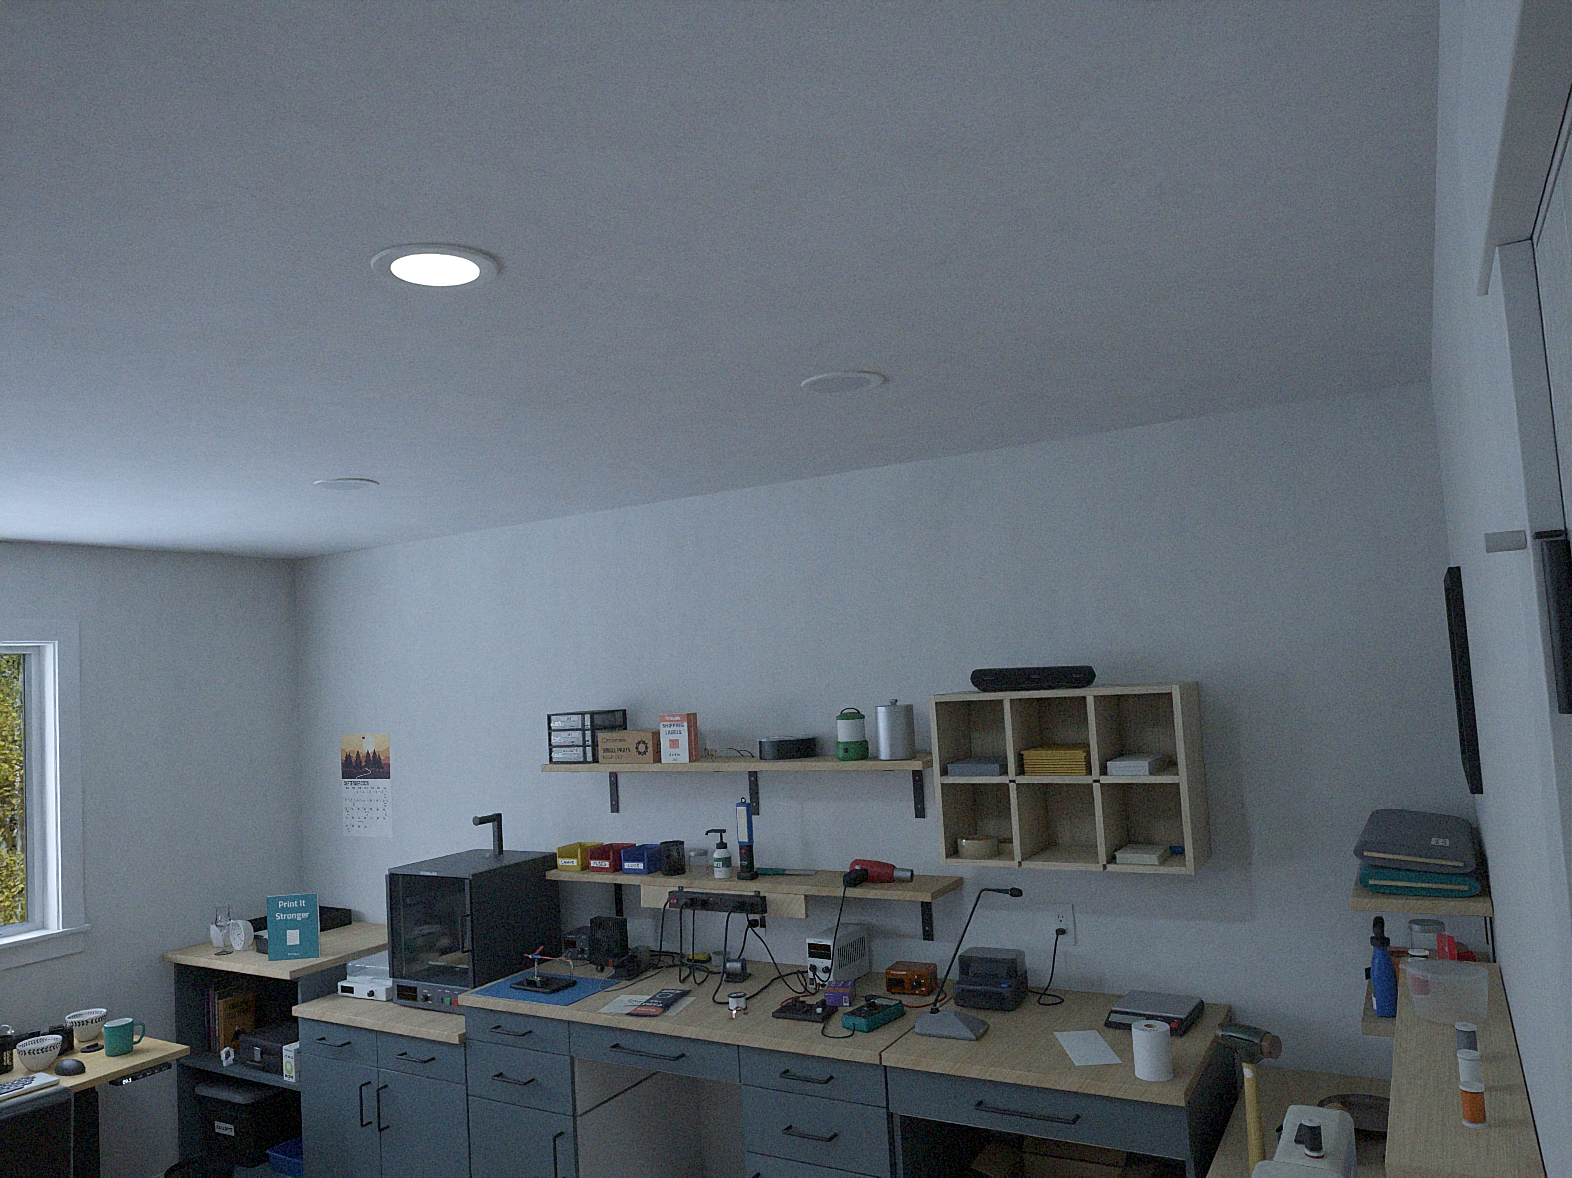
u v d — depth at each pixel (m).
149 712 4.249
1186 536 2.965
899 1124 2.687
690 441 2.896
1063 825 3.099
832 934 3.263
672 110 1.196
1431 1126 1.365
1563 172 0.472
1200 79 1.193
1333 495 2.787
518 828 4.143
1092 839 3.057
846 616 3.475
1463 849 2.161
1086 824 3.067
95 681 4.085
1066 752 2.867
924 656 3.337
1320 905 2.771
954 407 2.684
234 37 1.014
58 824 3.924
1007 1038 2.717
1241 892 2.865
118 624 4.177
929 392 2.520
